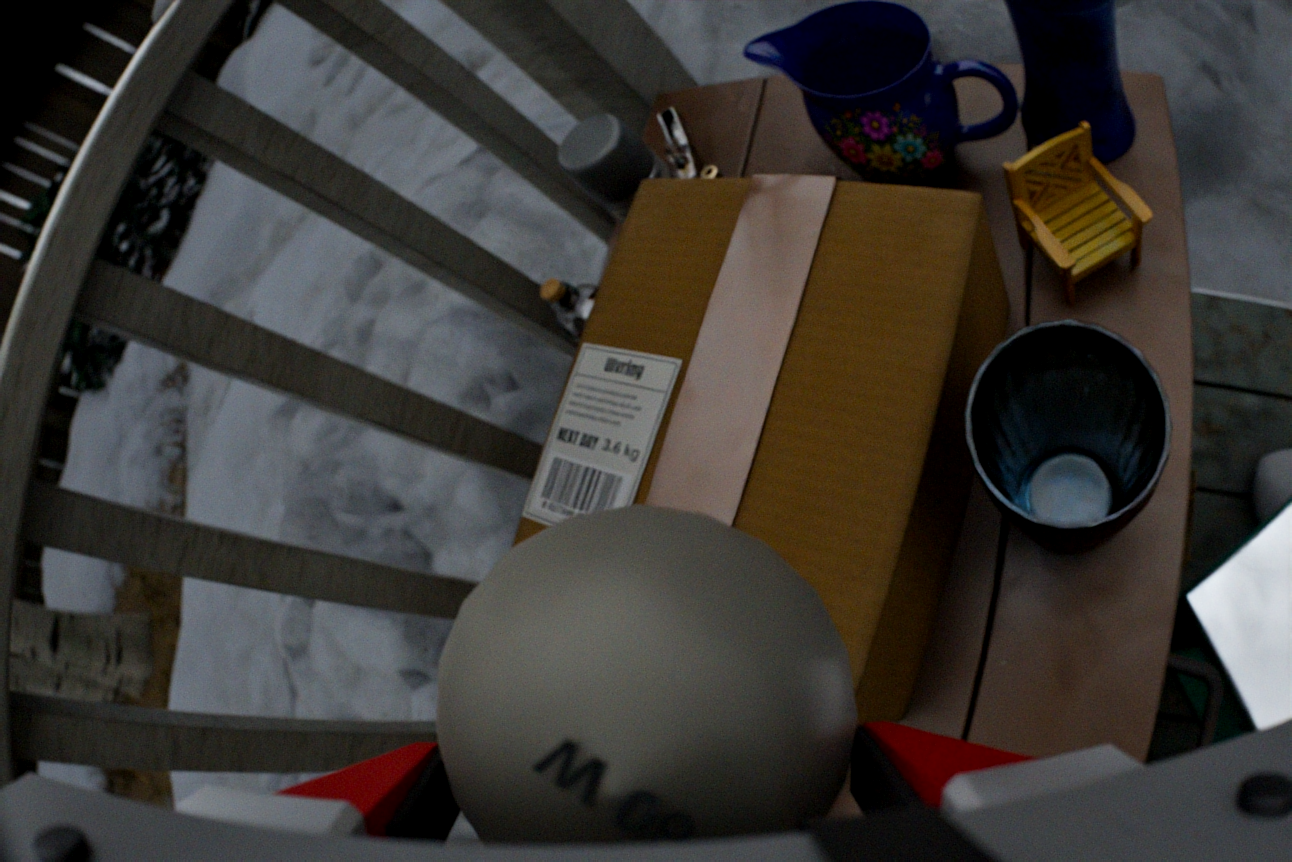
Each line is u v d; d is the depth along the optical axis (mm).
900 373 316
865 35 409
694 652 77
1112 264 398
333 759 458
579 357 398
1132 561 367
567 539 91
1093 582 376
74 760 273
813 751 81
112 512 301
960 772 79
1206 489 780
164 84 241
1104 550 376
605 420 381
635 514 95
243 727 394
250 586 393
